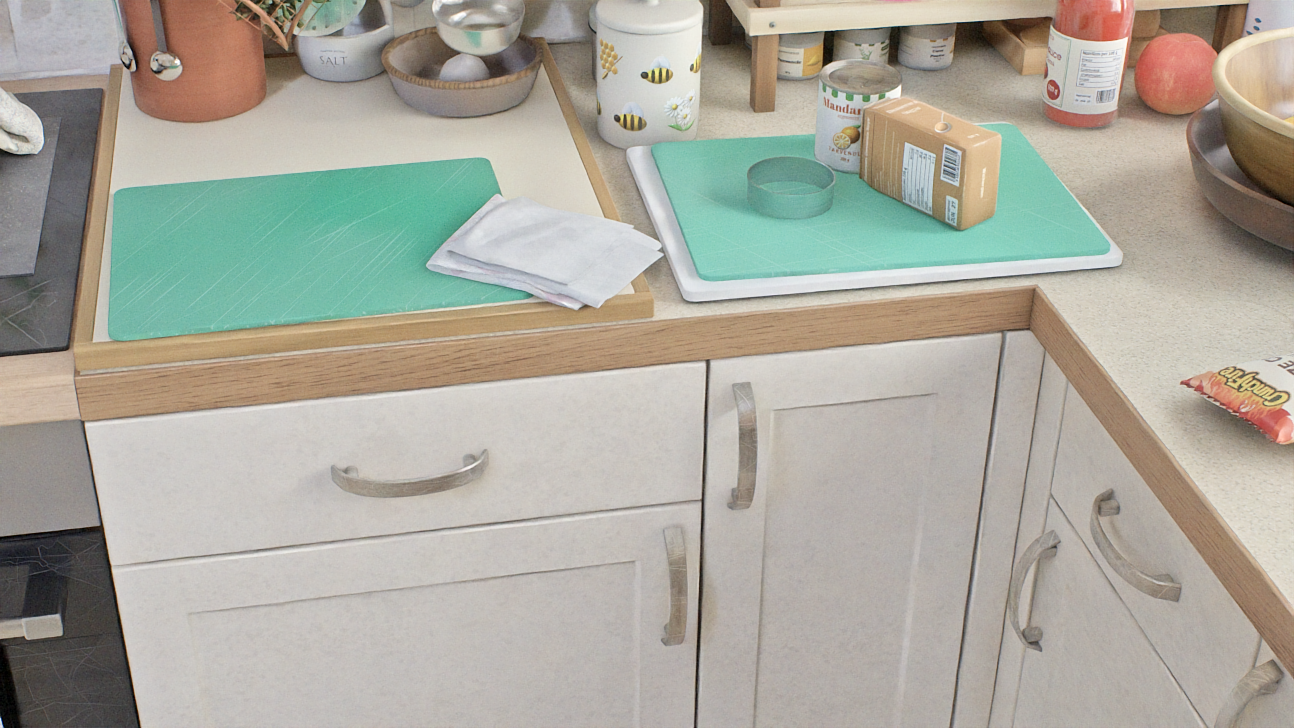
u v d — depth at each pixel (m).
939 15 1.775
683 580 1.555
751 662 1.664
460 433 1.464
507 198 1.594
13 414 1.371
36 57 1.849
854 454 1.567
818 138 1.651
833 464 1.568
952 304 1.498
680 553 1.551
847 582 1.643
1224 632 1.279
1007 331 1.529
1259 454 1.300
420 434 1.456
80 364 1.369
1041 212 1.581
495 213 1.526
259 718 1.584
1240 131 1.534
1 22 1.822
